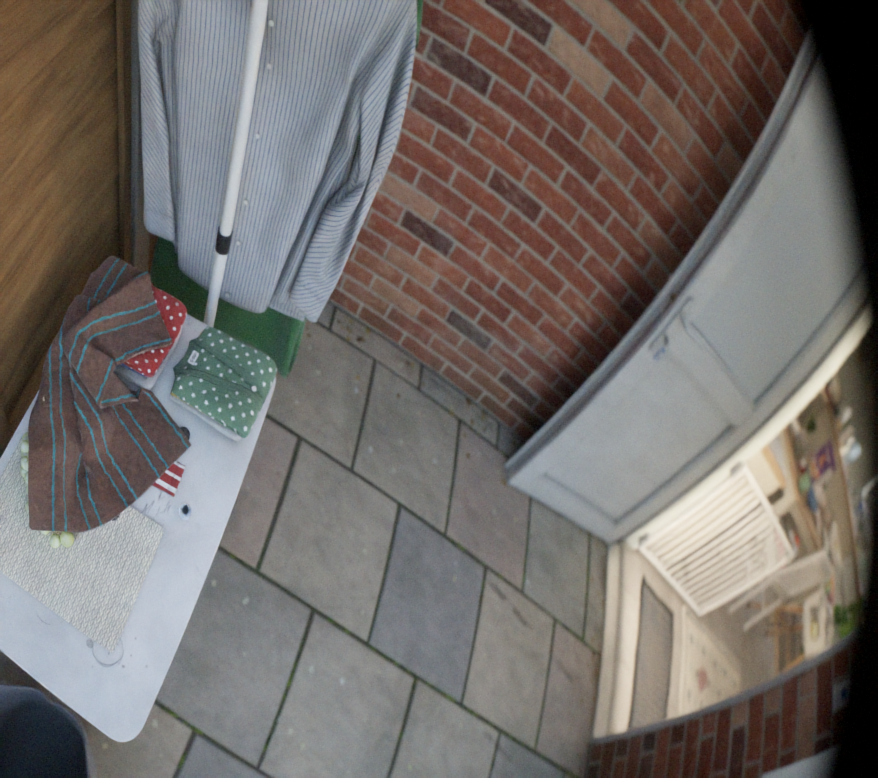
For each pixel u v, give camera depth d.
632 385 0.893
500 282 1.308
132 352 0.910
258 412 0.862
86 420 0.904
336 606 1.465
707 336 0.595
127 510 0.885
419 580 1.459
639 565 1.286
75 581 0.842
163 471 0.904
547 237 1.073
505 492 1.535
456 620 1.385
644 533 1.228
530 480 1.447
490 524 1.496
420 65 1.071
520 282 1.242
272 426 1.730
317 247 0.861
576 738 1.108
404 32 0.501
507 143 1.011
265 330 1.261
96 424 0.906
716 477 0.781
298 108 0.722
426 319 1.639
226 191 0.818
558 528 1.441
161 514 0.882
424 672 1.338
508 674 1.275
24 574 0.853
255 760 1.312
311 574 1.515
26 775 1.345
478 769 1.173
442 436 1.656
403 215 1.443
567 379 1.282
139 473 0.907
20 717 1.403
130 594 0.827
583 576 1.343
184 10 0.688
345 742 1.296
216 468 0.908
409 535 1.524
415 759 1.235
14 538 0.879
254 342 1.316
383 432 1.684
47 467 0.847
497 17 0.811
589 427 1.110
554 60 0.750
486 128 1.037
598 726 1.089
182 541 0.861
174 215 1.066
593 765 1.015
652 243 0.751
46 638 0.813
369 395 1.751
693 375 0.684
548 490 1.415
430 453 1.634
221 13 0.678
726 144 0.370
